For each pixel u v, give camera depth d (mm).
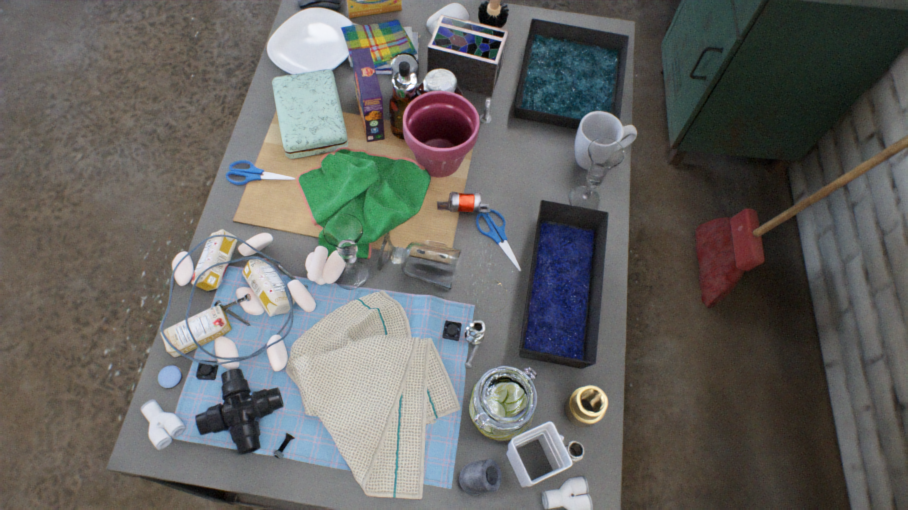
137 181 2057
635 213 2072
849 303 1775
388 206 1220
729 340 1889
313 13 1443
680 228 2053
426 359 1093
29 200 2012
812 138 1956
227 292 1148
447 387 1083
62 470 1661
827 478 1723
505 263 1196
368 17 1461
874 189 1706
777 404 1808
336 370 1068
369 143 1300
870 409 1648
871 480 1614
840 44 1621
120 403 1743
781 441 1763
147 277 1910
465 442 1048
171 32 2344
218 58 2297
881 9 1516
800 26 1581
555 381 1099
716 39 1774
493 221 1227
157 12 2385
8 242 1945
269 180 1252
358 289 1160
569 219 1220
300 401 1066
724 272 1856
